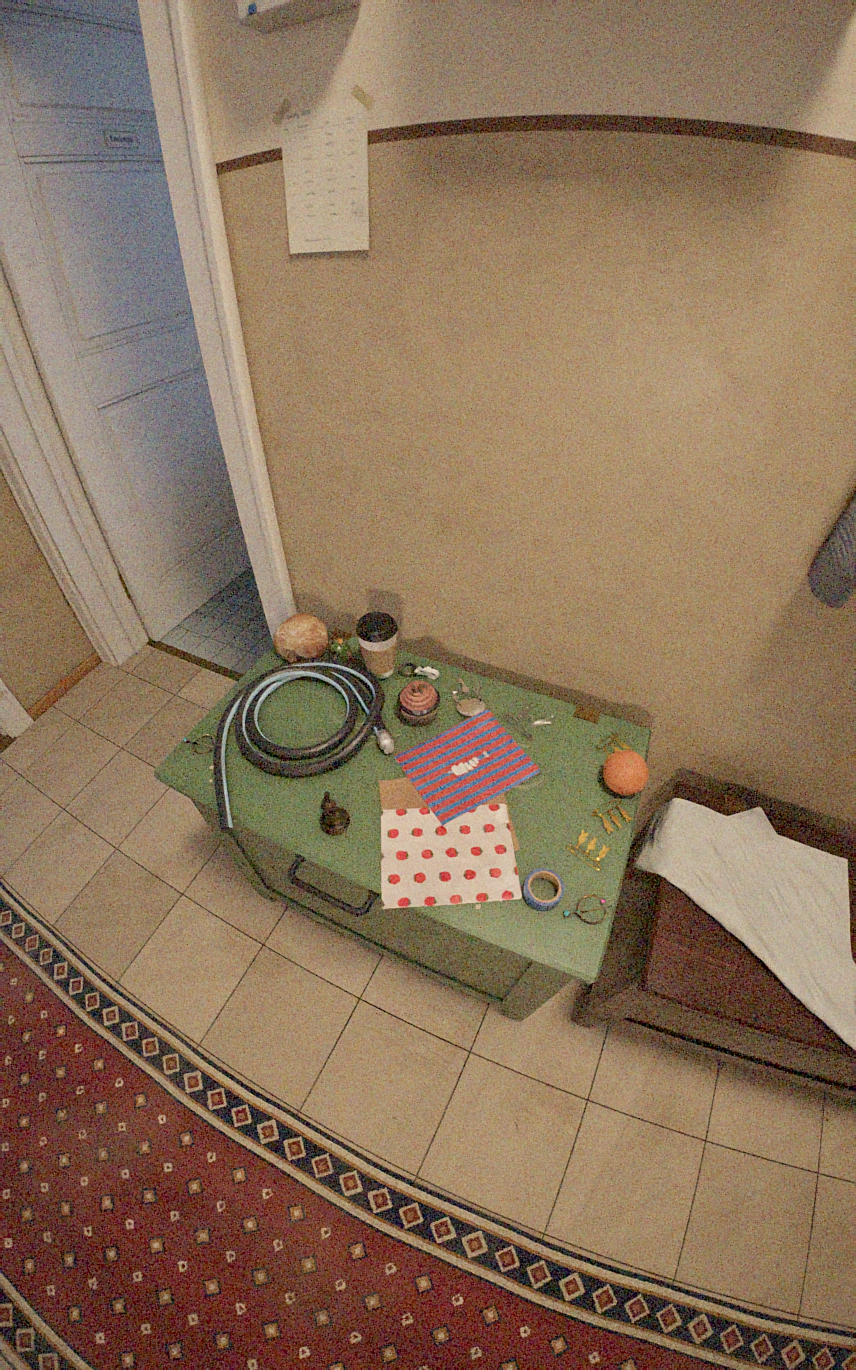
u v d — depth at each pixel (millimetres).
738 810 741
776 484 486
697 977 567
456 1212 661
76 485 1319
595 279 435
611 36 278
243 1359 486
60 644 1543
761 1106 742
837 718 629
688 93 288
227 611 1904
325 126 415
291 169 460
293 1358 493
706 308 408
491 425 598
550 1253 604
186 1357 478
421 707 732
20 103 703
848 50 213
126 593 1623
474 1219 652
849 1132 675
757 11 222
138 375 1318
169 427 1499
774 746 715
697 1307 513
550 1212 659
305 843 624
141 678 1645
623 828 628
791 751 704
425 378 591
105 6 703
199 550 1824
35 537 1315
